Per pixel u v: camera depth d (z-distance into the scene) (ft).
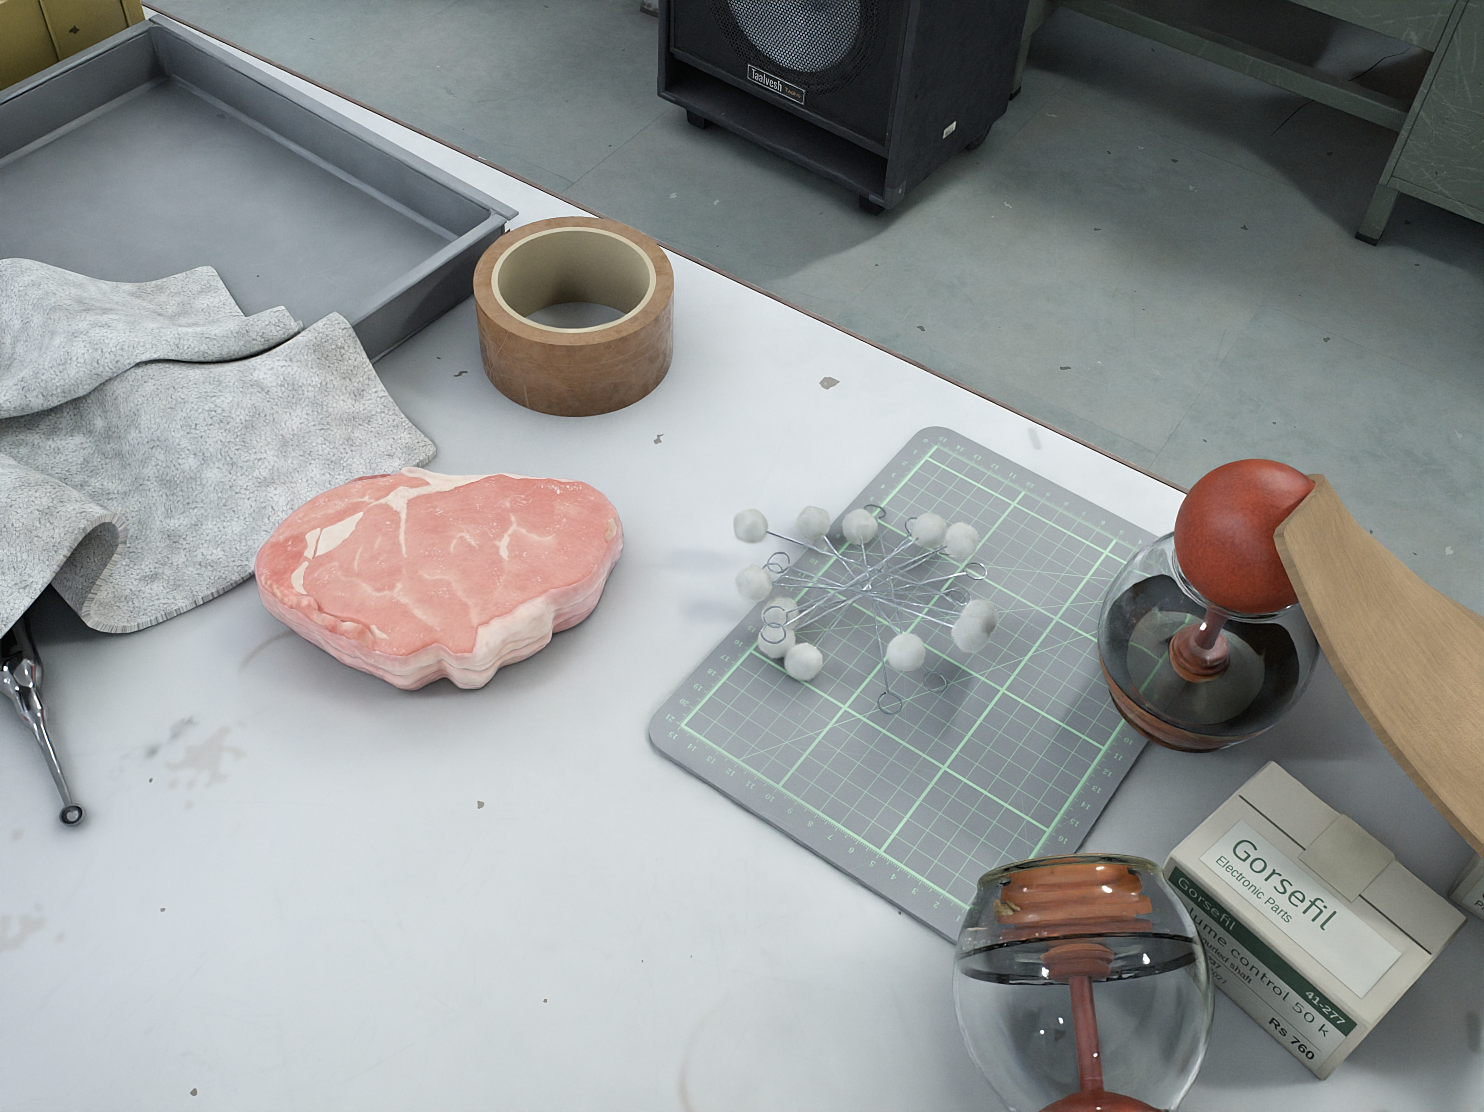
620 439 2.470
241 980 1.847
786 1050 1.824
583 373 2.426
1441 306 6.717
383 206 2.812
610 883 1.956
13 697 2.046
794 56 6.559
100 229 2.734
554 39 7.764
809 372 2.594
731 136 7.284
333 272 2.685
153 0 7.842
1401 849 2.042
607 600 2.255
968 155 7.276
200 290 2.618
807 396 2.556
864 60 6.332
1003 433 2.521
